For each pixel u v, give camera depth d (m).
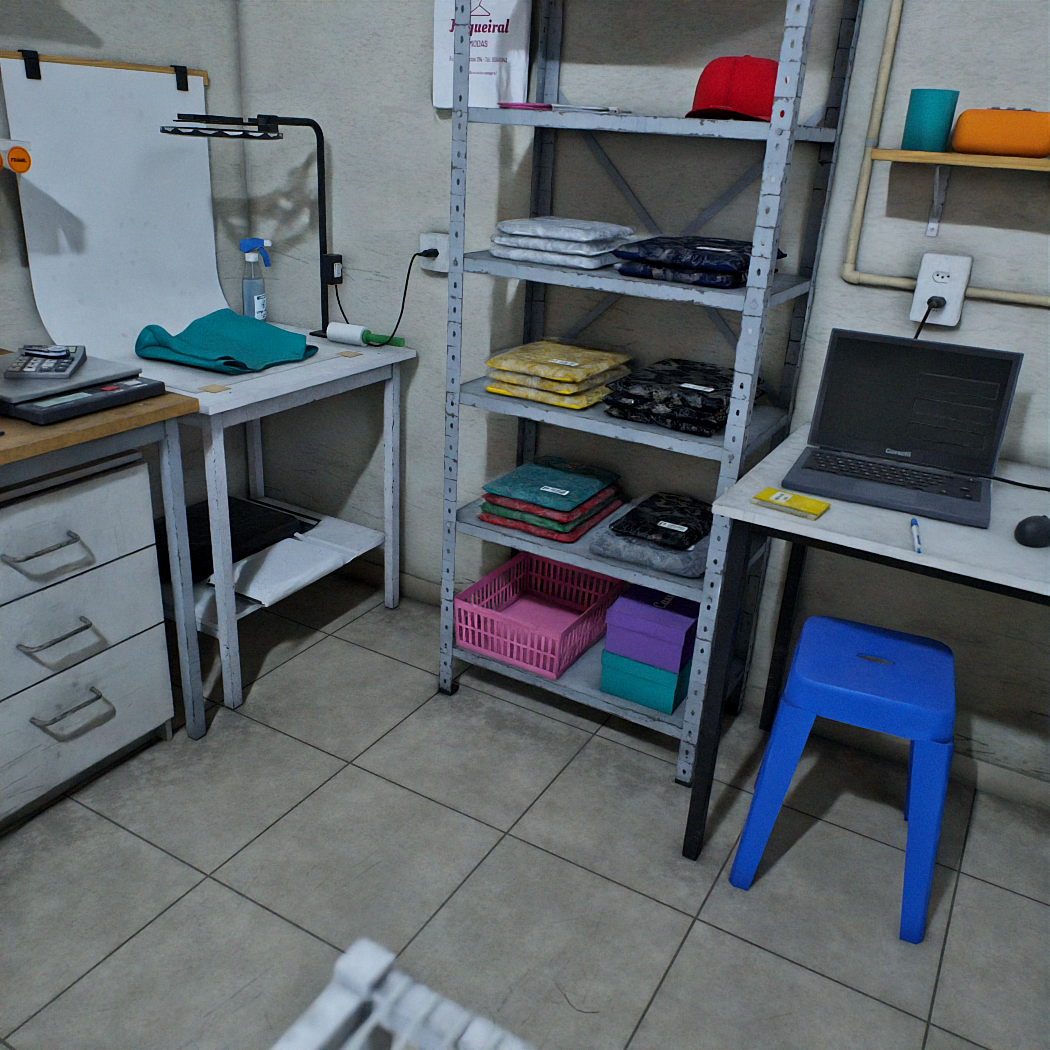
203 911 1.649
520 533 2.081
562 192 2.145
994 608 1.957
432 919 1.662
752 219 1.955
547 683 2.145
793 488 1.610
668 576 1.921
